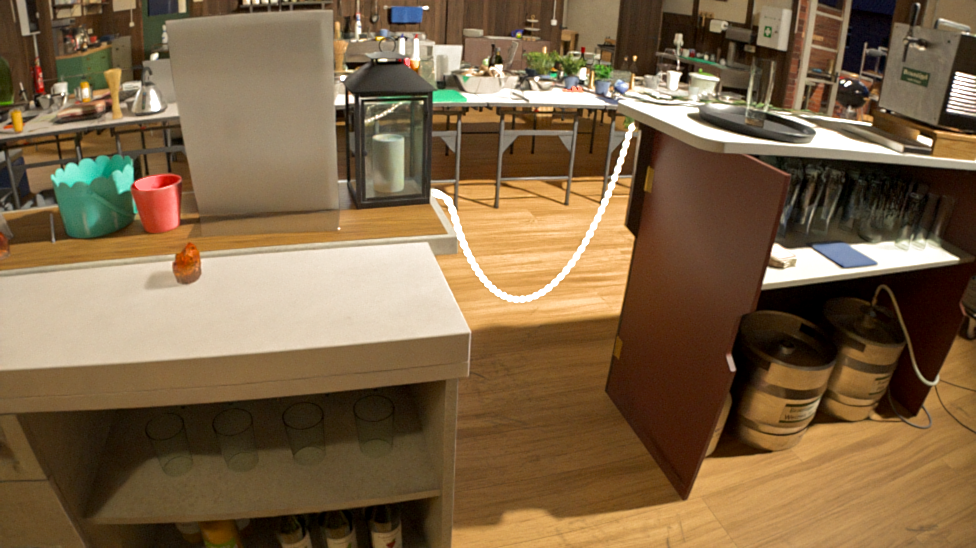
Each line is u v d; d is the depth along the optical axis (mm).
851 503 1617
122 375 697
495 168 4734
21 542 786
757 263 1316
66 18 6216
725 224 1423
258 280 915
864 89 6767
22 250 951
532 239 3444
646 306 1841
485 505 1648
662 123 1469
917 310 1997
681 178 1593
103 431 1010
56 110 3277
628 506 1656
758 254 1310
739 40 6103
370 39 5756
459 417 2002
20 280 860
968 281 1748
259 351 741
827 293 2293
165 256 962
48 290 837
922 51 1531
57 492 762
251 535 1252
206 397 748
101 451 981
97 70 7068
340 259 1000
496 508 1640
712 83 4677
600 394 2152
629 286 1939
